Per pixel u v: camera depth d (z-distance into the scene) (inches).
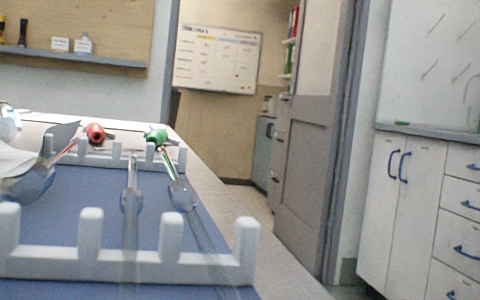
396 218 86.39
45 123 34.38
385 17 98.27
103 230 9.69
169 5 89.33
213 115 208.49
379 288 89.70
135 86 89.58
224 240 9.95
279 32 210.68
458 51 98.49
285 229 129.00
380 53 98.85
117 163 17.35
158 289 7.06
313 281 8.54
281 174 137.86
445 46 97.77
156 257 7.33
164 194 13.85
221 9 204.55
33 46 84.80
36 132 28.04
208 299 6.90
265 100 200.75
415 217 80.72
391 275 86.16
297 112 128.46
